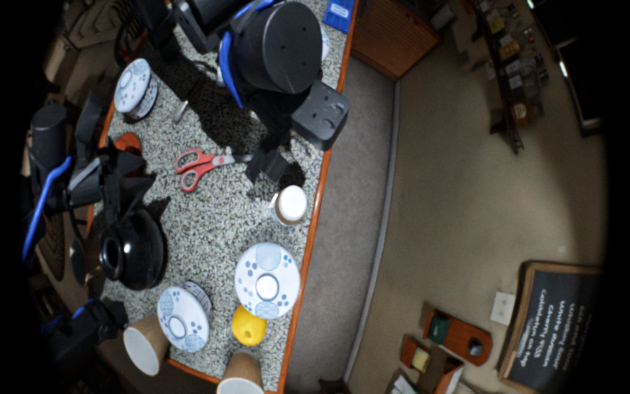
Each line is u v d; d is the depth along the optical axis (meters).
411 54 1.372
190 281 0.334
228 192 0.369
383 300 1.354
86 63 0.710
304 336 1.425
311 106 0.166
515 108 0.432
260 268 0.291
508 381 0.251
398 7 1.000
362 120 1.657
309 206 0.412
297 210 0.297
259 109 0.194
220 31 0.111
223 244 0.361
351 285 1.554
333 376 1.471
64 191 0.063
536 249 0.340
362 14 1.128
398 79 1.740
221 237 0.360
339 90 0.442
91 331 0.115
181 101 0.342
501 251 0.534
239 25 0.097
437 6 0.928
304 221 0.408
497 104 0.609
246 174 0.228
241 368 0.280
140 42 0.290
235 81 0.153
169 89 0.332
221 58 0.120
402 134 1.581
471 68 0.789
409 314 1.042
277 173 0.233
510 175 0.534
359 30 1.358
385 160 1.700
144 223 0.238
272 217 0.391
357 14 1.142
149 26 0.189
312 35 0.120
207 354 0.329
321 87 0.168
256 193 0.384
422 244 1.109
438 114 1.128
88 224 0.233
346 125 1.610
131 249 0.200
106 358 0.728
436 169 1.102
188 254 0.337
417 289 1.044
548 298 0.217
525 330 0.283
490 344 0.429
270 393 0.357
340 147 1.583
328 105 0.165
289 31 0.105
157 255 0.255
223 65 0.125
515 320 0.355
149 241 0.238
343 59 0.452
